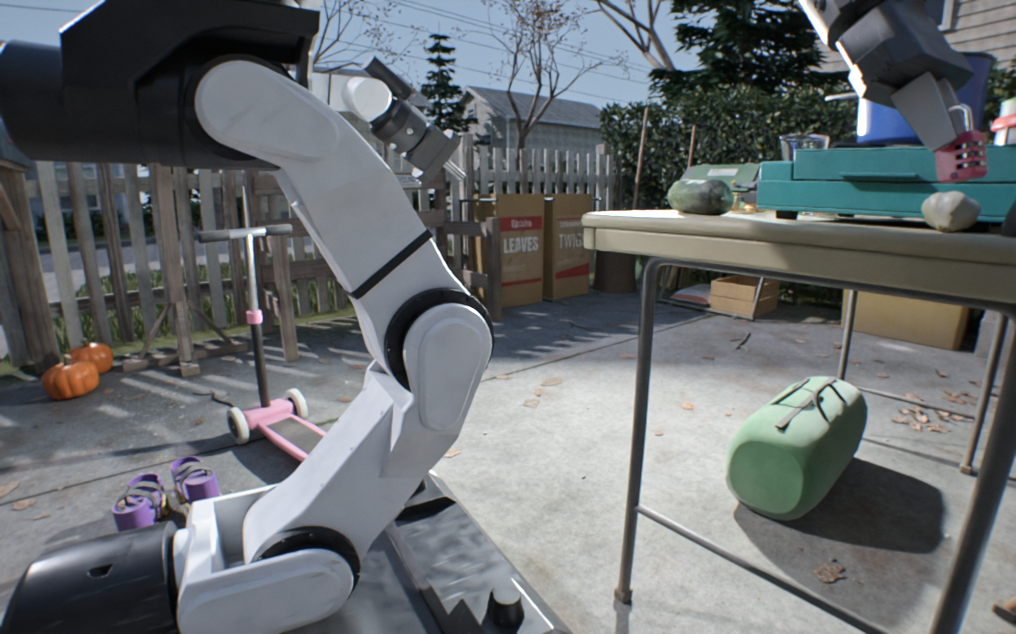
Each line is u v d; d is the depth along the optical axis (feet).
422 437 1.940
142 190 7.613
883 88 1.140
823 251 1.531
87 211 7.105
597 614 2.742
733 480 3.652
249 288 4.633
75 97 1.231
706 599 2.800
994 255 1.153
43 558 1.566
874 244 1.391
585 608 2.794
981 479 1.389
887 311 7.994
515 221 10.465
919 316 7.576
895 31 1.074
